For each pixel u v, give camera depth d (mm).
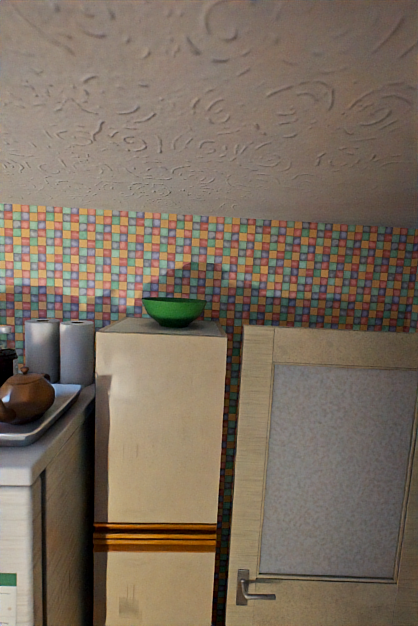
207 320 1153
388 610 1055
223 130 490
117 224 1105
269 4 267
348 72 346
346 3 263
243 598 1040
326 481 1017
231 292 1152
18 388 689
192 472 852
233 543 1023
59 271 1114
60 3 276
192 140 530
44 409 718
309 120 448
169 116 456
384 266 1169
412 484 1004
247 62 338
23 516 559
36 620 601
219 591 1292
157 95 406
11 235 1093
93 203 1013
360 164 595
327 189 754
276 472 1012
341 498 1024
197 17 284
